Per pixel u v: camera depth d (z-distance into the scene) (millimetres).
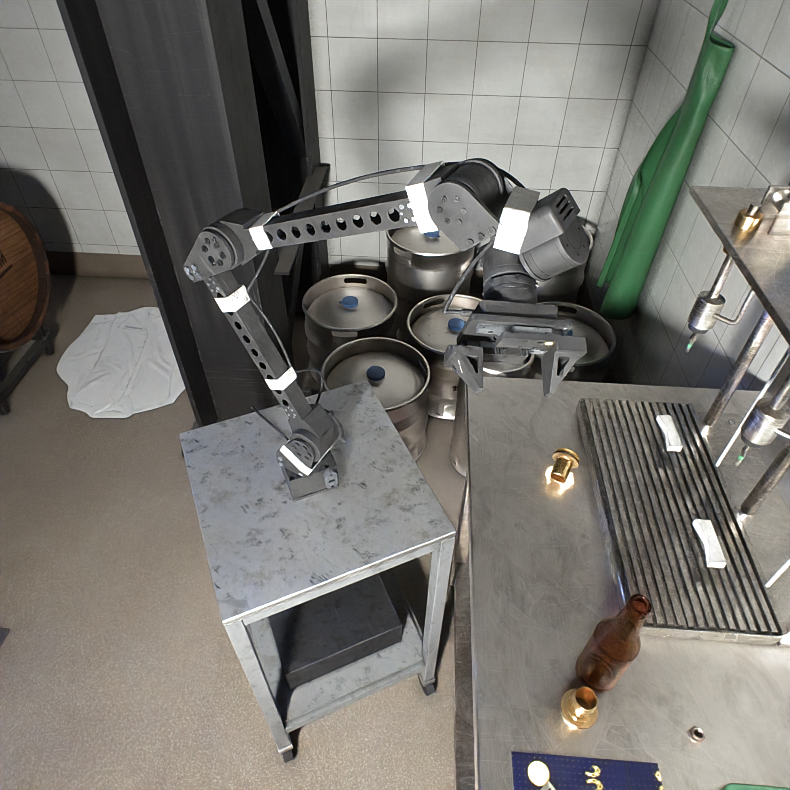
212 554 1077
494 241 625
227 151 1506
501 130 2543
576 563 1004
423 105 2494
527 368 1958
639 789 767
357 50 2366
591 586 974
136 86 1534
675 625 924
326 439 1063
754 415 740
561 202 573
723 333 1581
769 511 1070
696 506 1043
